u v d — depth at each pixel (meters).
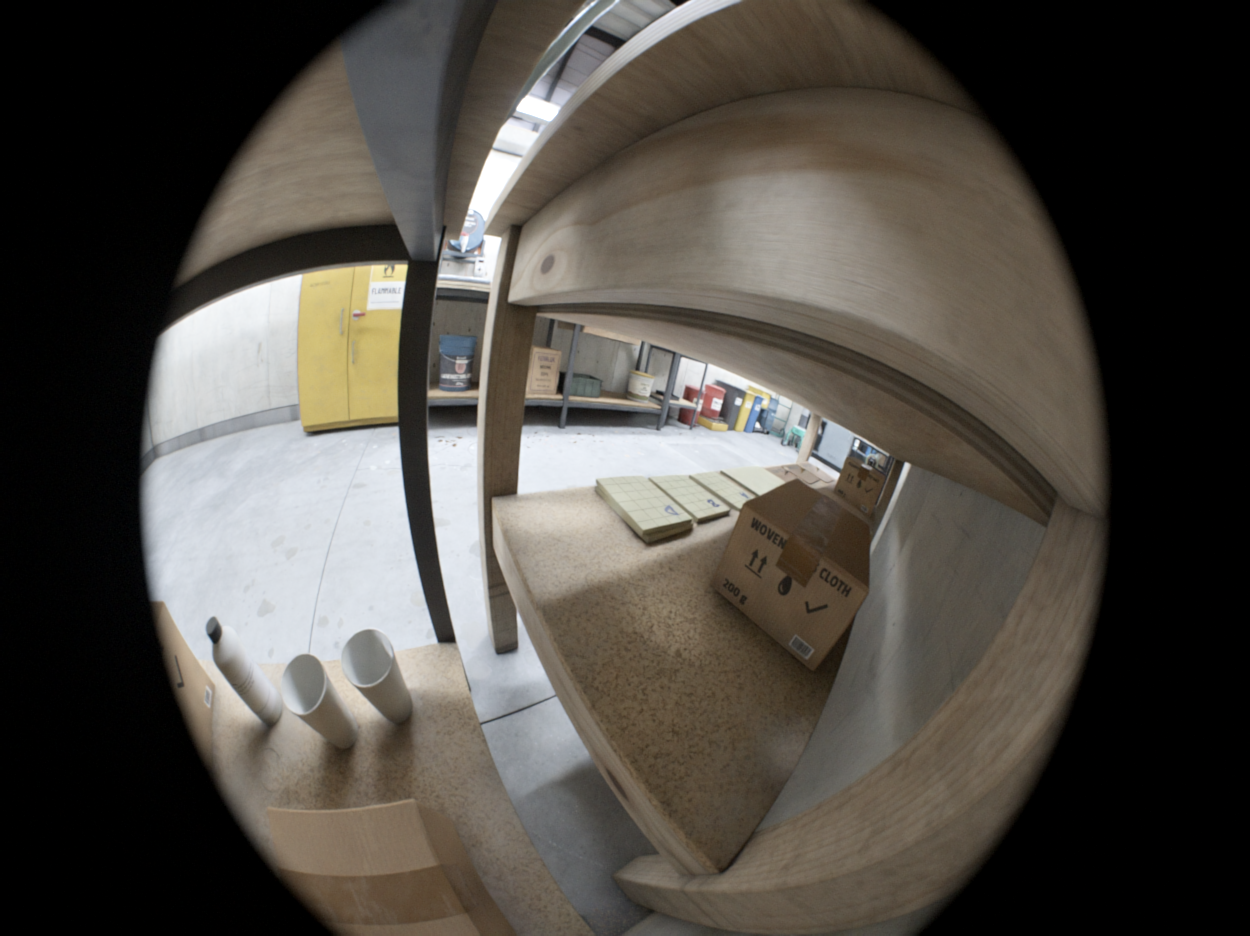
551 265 0.220
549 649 0.295
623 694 0.238
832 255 0.059
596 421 2.720
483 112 0.057
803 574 0.296
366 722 0.229
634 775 0.176
